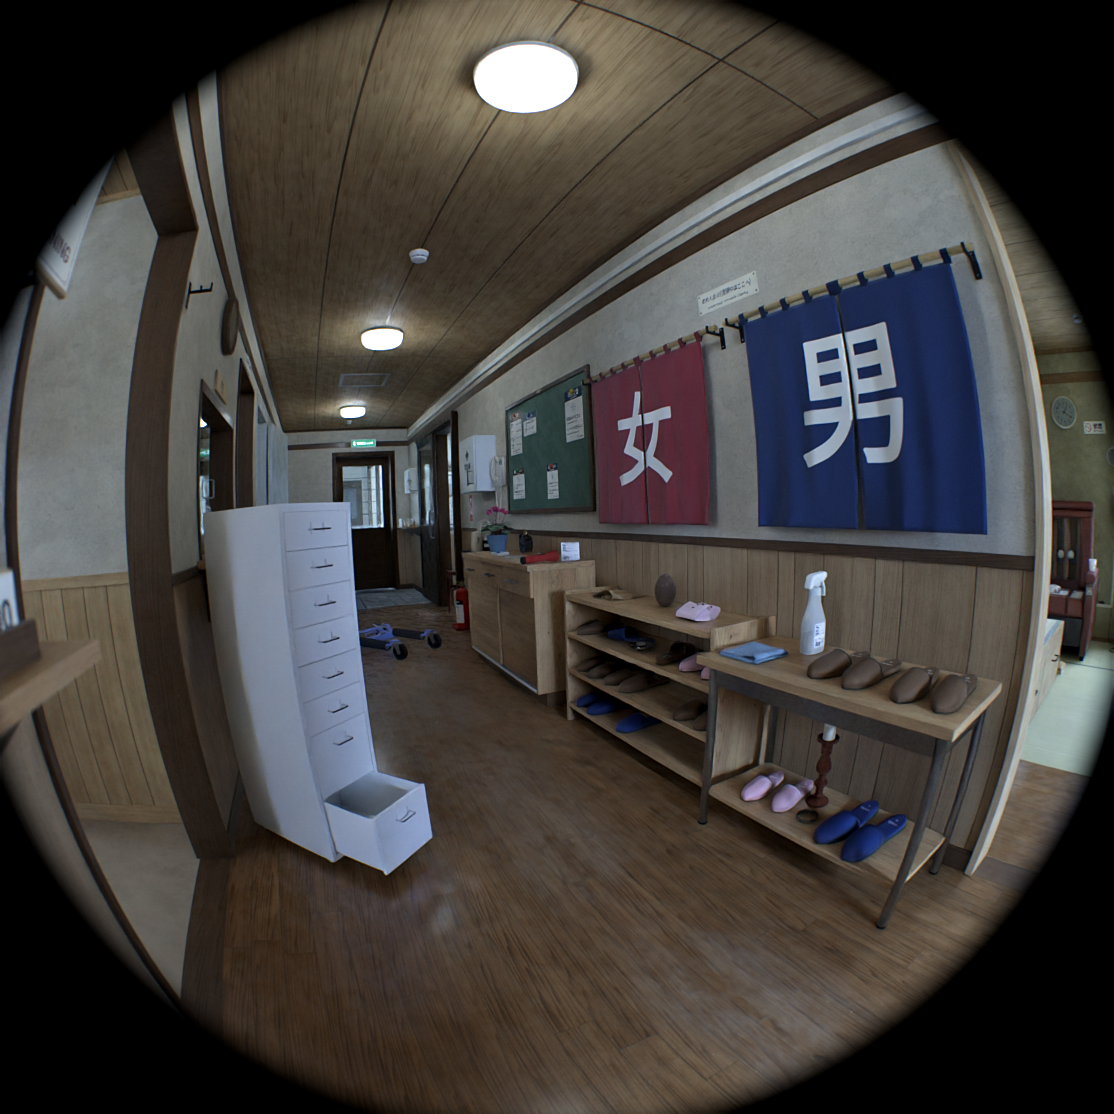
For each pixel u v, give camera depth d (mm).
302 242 2002
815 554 1558
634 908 1167
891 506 1220
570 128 1386
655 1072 594
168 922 868
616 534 2653
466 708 2814
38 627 1152
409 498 7710
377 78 1006
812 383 1424
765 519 1685
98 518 1263
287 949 917
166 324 1120
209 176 1082
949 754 1067
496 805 1780
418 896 1231
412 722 2601
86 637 1251
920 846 974
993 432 932
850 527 1362
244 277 2150
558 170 1672
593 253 2461
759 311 1560
